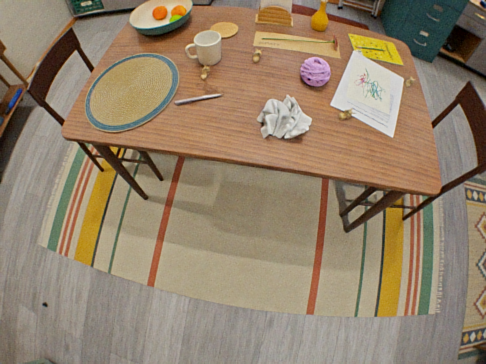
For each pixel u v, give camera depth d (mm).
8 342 1004
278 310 1205
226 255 1311
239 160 678
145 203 1409
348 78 792
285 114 670
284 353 1119
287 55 826
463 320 1103
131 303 1204
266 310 1205
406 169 671
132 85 771
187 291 1238
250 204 1412
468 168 1508
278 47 840
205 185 1450
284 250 1321
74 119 736
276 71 795
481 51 1634
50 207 1390
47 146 1561
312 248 1323
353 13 2145
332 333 1152
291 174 1476
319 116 731
